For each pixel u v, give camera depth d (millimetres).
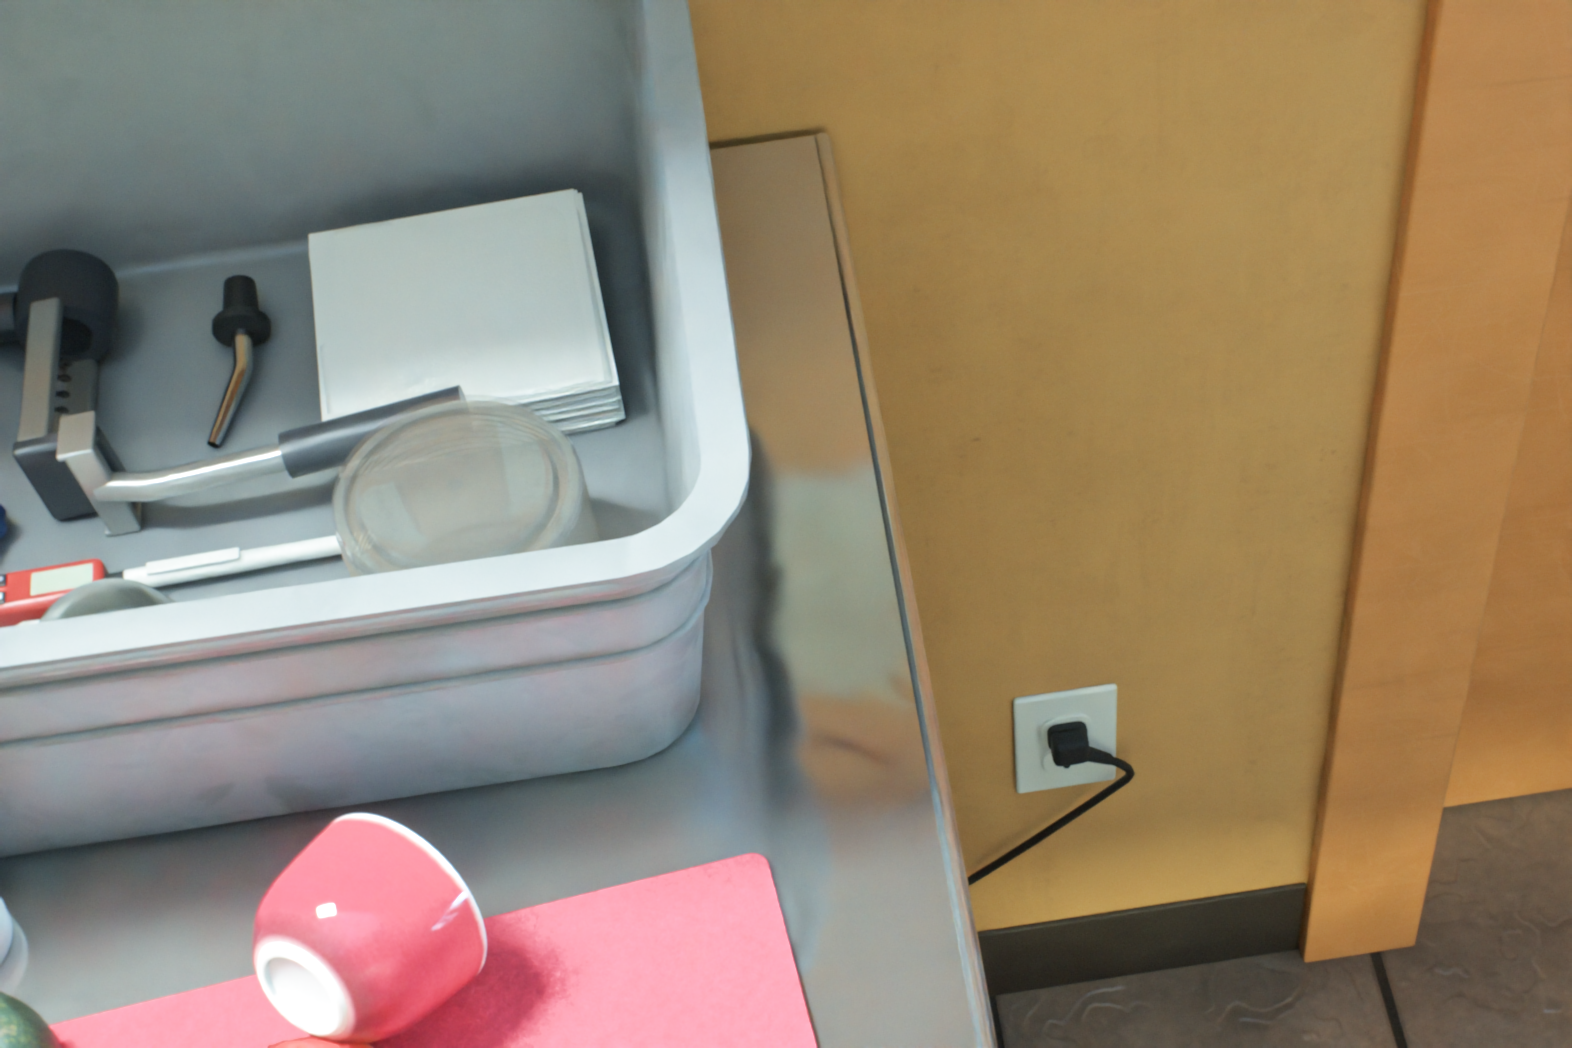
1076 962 2018
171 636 901
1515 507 1806
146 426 1190
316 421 1187
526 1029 993
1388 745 1806
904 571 1120
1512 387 1512
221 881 1044
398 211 1248
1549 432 1744
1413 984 2031
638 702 1019
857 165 1323
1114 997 2038
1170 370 1484
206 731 986
